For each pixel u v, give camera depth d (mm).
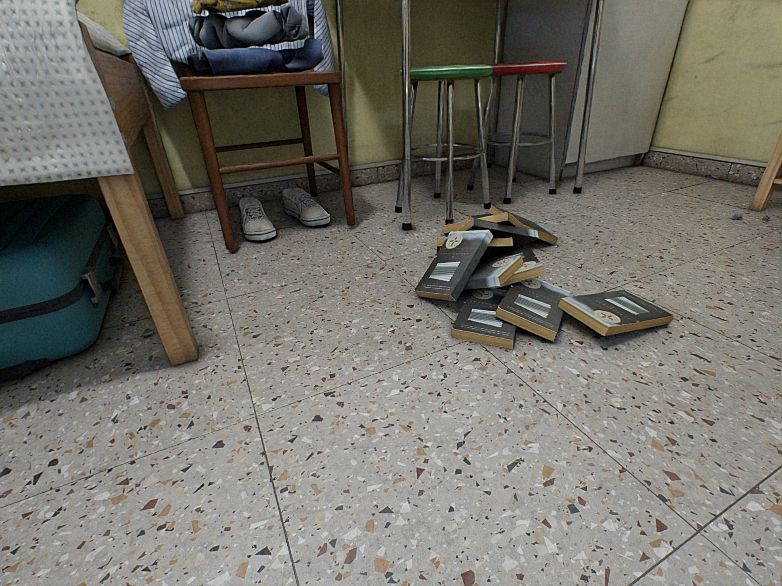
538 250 1077
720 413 564
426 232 1227
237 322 820
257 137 1494
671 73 1687
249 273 1021
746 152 1525
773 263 958
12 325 657
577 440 534
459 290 803
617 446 523
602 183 1635
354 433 558
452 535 432
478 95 1227
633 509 449
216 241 1228
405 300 872
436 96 1743
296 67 1035
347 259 1074
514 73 1281
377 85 1610
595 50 1304
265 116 1476
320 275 996
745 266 950
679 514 442
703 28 1550
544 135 1510
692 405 579
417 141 1793
